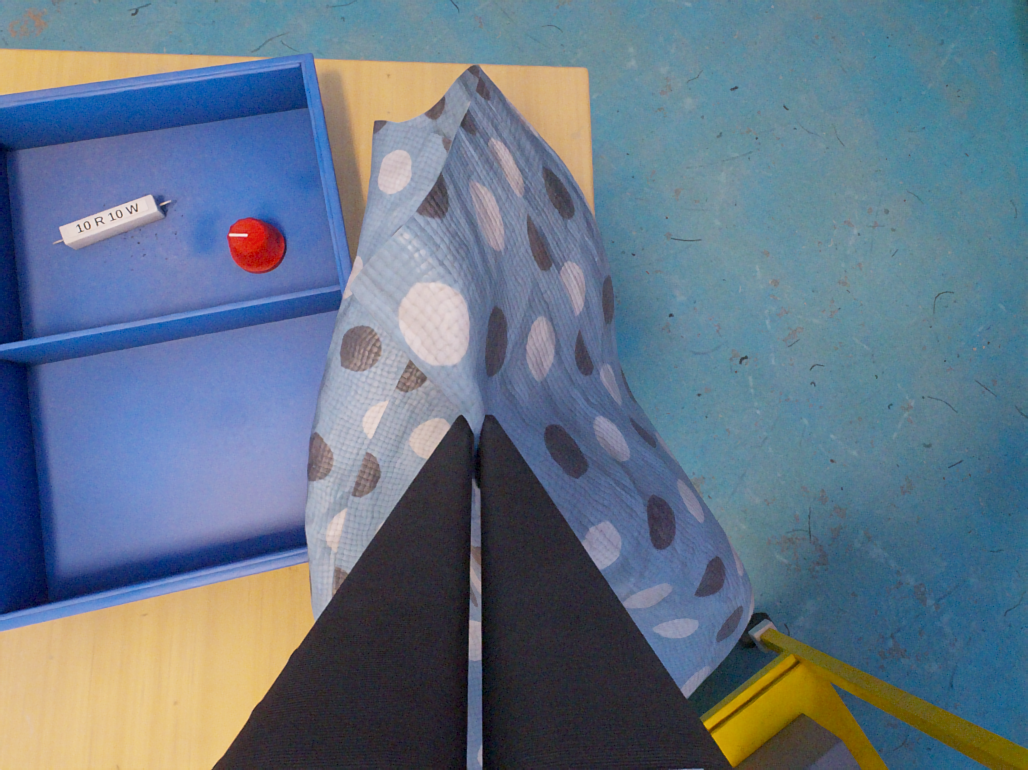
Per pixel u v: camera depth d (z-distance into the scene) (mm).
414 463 280
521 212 199
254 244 321
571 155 369
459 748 72
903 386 1257
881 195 1326
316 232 345
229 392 327
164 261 335
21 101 307
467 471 136
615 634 86
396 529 110
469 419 155
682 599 252
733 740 910
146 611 309
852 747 922
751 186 1306
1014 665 1181
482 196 178
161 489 316
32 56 353
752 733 914
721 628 285
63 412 318
